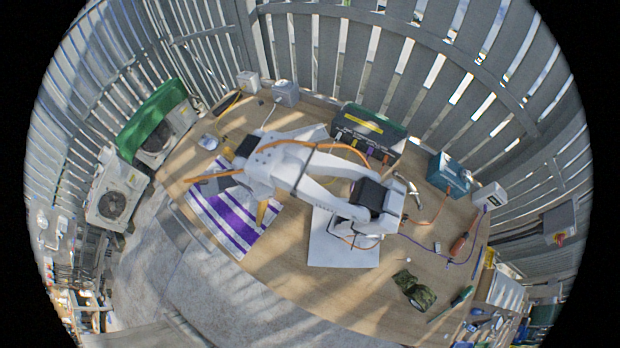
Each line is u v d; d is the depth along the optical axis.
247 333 0.822
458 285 0.295
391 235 0.381
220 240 0.378
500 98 0.226
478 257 0.319
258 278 0.345
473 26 0.142
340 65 1.557
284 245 0.380
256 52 0.600
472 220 0.376
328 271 0.353
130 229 1.053
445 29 0.221
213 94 1.267
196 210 0.410
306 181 0.156
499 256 0.716
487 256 0.545
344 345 0.781
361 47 0.455
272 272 0.352
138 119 0.865
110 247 0.856
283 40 0.570
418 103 1.399
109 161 0.719
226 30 0.527
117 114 0.826
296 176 0.156
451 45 0.240
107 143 0.822
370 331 0.278
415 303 0.285
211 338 0.761
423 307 0.240
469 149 0.488
